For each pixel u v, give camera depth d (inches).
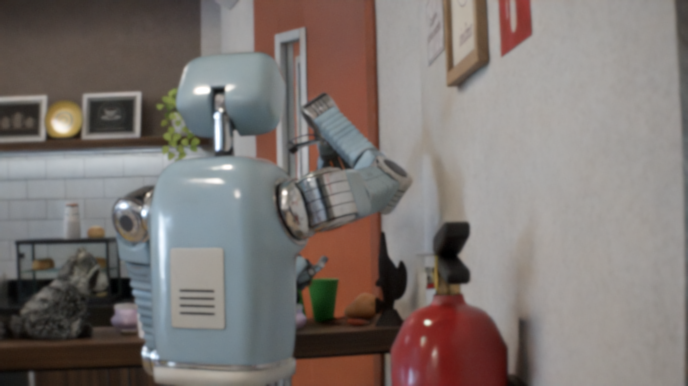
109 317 176.17
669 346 31.87
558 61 45.53
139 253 77.53
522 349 53.96
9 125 197.22
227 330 70.25
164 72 202.41
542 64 48.63
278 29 130.39
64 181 201.36
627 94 35.77
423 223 98.64
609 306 38.59
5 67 201.01
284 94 76.86
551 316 48.07
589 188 41.15
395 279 98.83
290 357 74.27
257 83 73.74
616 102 37.12
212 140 202.44
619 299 37.30
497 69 59.96
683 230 30.57
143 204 76.08
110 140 194.02
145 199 76.24
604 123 38.76
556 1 45.37
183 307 71.49
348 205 71.94
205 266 70.87
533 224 51.64
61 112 198.21
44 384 176.75
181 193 72.02
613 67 37.31
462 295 53.78
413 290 101.61
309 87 125.38
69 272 92.67
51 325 90.93
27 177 201.03
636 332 35.29
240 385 69.40
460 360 51.09
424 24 94.01
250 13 174.98
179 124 192.74
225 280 70.36
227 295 70.29
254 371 70.16
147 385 177.55
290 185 72.09
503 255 59.70
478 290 68.58
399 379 52.67
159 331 72.58
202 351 71.07
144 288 79.09
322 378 124.22
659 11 31.97
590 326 41.29
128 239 77.51
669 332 31.88
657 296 33.05
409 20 100.92
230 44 193.28
